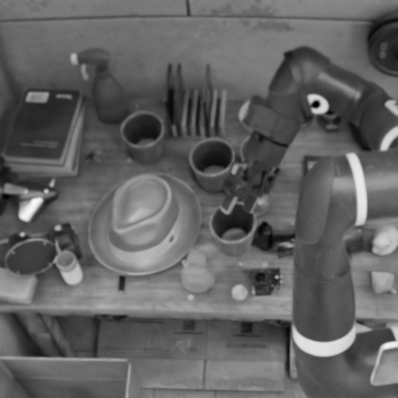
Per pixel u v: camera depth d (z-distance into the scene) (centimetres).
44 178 197.4
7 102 207.3
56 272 187.8
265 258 189.0
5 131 207.7
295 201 194.7
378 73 202.4
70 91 196.8
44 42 193.8
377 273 182.1
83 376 217.2
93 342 263.7
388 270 187.8
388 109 131.1
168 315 186.3
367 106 137.8
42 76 206.1
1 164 206.7
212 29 189.6
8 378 215.7
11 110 211.0
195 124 197.4
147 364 257.8
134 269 187.8
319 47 194.4
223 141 189.8
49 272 187.9
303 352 135.1
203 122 196.9
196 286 180.9
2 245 190.7
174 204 184.7
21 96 213.9
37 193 190.6
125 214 182.2
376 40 179.8
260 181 155.9
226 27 188.8
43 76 206.1
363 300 185.0
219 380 255.8
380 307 184.4
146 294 185.6
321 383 138.6
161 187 185.3
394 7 180.1
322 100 143.2
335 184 110.8
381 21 179.2
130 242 181.9
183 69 203.6
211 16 186.3
